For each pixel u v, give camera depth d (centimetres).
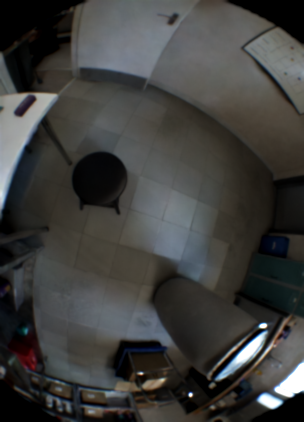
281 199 189.8
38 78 64.6
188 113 137.9
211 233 143.6
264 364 74.6
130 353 91.0
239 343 38.8
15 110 23.1
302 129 82.5
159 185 124.7
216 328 53.1
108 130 109.1
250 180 170.8
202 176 140.5
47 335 81.4
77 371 84.2
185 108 136.8
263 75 56.2
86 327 98.7
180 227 131.1
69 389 56.2
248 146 172.5
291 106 67.5
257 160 181.8
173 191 129.1
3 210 68.9
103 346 102.2
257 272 149.6
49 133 50.1
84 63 70.7
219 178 148.9
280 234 166.9
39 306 84.0
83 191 63.7
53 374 66.5
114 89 108.7
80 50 50.6
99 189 66.5
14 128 26.7
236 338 42.5
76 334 94.1
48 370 65.7
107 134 109.0
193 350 50.2
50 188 93.7
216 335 49.2
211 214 143.7
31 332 61.0
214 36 37.1
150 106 122.3
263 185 184.5
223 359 35.9
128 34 41.5
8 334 45.9
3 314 50.6
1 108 20.2
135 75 95.4
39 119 31.6
